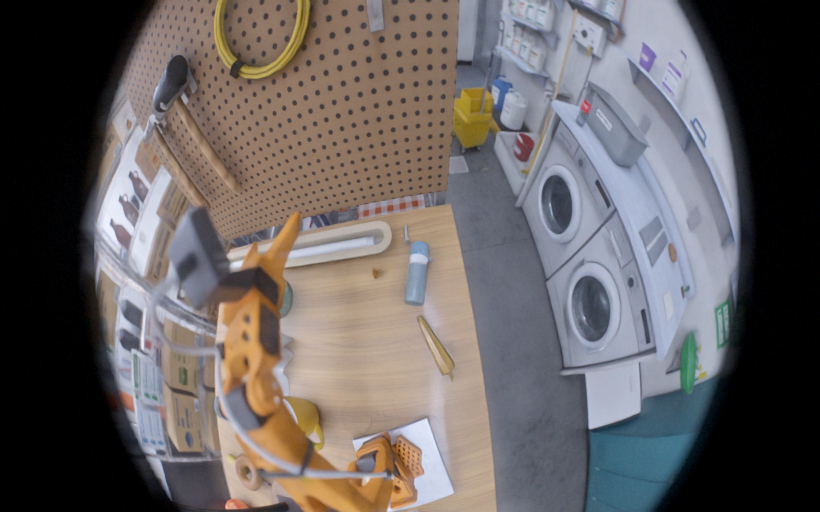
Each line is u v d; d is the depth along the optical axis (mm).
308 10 145
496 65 1988
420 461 250
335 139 341
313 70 228
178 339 418
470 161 1870
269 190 390
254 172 336
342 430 298
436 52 245
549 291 1229
